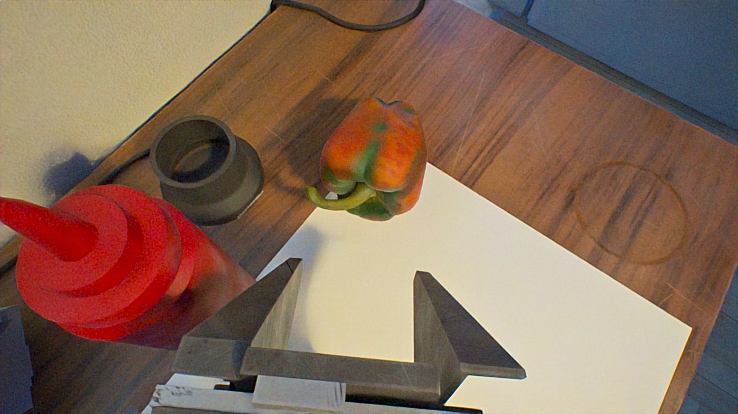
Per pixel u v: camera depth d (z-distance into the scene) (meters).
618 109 0.369
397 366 0.108
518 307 0.299
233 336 0.115
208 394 0.104
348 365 0.107
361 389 0.107
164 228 0.140
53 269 0.124
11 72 0.264
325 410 0.101
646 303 0.302
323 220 0.322
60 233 0.115
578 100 0.372
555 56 0.392
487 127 0.359
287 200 0.329
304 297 0.299
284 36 0.395
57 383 0.275
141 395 0.273
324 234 0.318
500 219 0.325
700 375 1.112
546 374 0.282
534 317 0.297
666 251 0.319
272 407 0.101
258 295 0.149
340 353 0.285
